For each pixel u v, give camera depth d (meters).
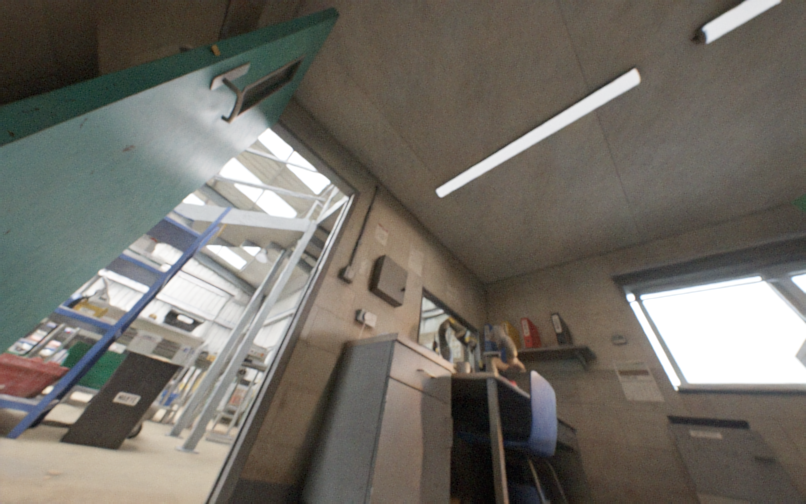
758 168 1.760
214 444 2.420
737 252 1.912
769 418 1.462
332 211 3.133
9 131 0.332
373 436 0.995
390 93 1.855
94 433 1.328
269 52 0.836
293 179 7.241
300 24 0.958
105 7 0.633
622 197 2.121
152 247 1.904
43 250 0.543
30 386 1.239
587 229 2.442
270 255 10.549
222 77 0.673
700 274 2.038
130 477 1.021
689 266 2.090
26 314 0.670
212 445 2.331
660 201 2.082
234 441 1.038
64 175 0.447
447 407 1.327
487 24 1.469
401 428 1.066
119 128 0.483
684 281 2.029
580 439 1.959
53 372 1.283
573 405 2.103
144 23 0.756
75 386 1.600
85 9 0.599
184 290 11.041
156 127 0.584
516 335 2.689
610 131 1.765
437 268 2.708
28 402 1.173
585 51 1.475
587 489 1.708
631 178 1.985
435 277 2.607
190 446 1.810
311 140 1.994
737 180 1.846
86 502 0.731
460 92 1.762
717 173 1.836
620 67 1.498
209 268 12.044
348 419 1.145
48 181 0.426
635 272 2.307
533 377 1.325
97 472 0.985
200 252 11.799
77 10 0.587
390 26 1.562
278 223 3.077
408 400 1.151
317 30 1.116
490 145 2.004
